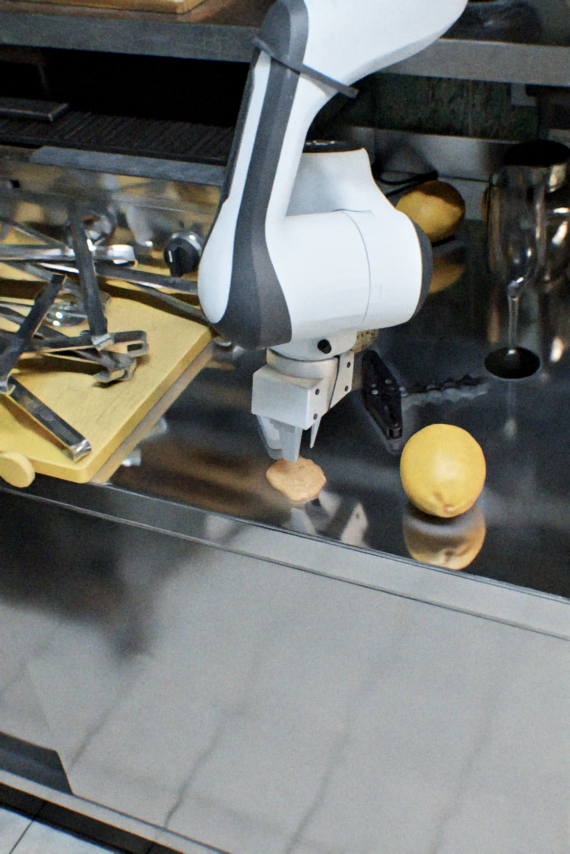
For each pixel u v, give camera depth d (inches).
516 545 39.62
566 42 42.79
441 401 46.37
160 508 43.72
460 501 39.56
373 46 30.39
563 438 43.81
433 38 31.01
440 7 30.26
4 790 74.11
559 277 52.58
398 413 45.07
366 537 40.67
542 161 49.13
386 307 34.86
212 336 51.51
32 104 57.55
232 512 42.41
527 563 38.90
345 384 42.19
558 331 49.38
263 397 40.36
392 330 50.72
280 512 42.15
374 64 30.85
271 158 31.54
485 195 51.17
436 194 54.62
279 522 41.73
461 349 49.06
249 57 48.45
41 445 45.47
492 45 43.64
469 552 39.58
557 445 43.52
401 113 61.34
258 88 31.52
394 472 43.25
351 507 41.97
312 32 30.14
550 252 50.45
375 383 46.66
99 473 44.97
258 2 49.91
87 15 50.87
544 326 49.78
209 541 43.66
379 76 60.58
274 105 30.91
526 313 50.71
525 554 39.24
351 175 35.93
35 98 58.14
